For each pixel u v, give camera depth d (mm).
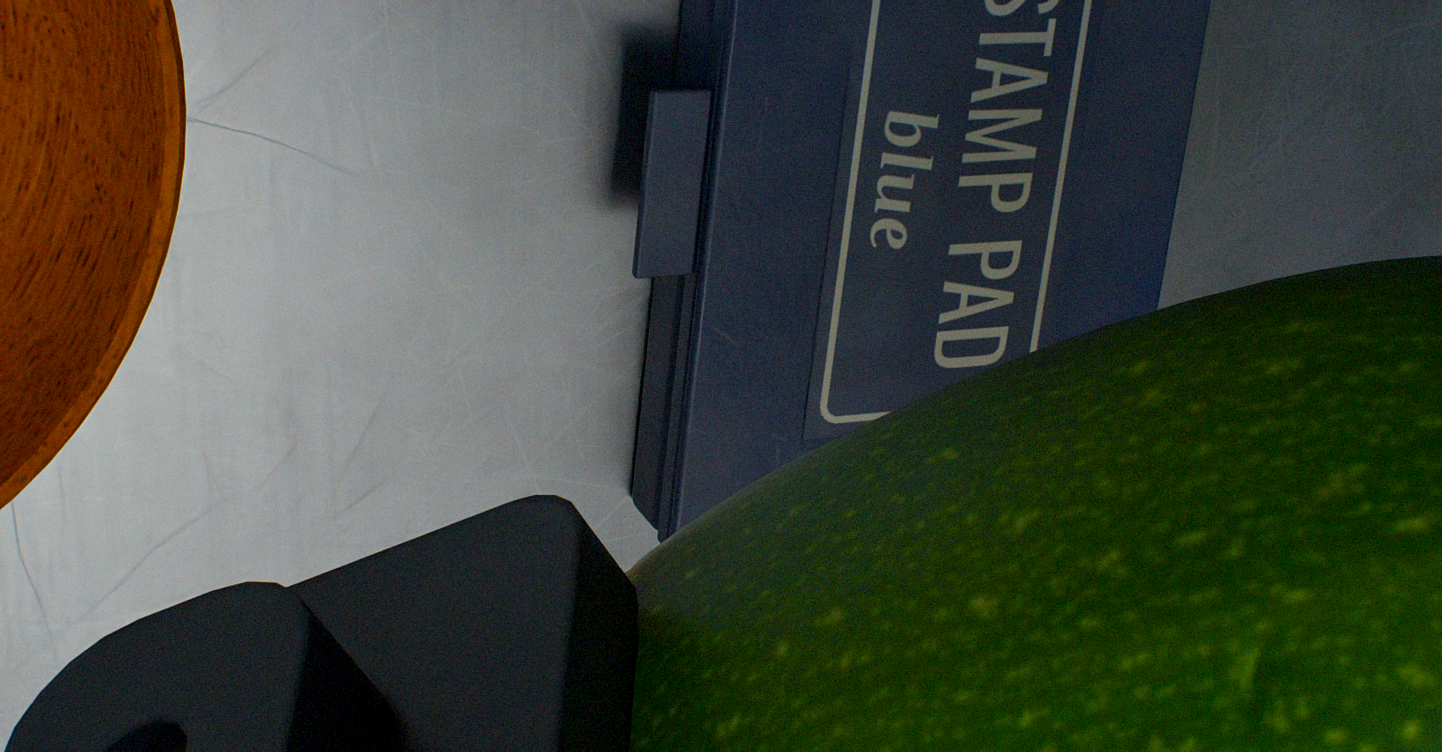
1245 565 107
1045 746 108
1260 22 446
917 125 407
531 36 396
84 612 404
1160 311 123
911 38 400
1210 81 447
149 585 407
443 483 420
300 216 393
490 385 416
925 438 123
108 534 401
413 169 397
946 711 111
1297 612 106
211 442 401
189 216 386
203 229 388
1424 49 462
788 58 394
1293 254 468
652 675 124
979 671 111
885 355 421
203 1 374
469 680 121
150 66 322
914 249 415
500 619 123
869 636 116
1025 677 110
